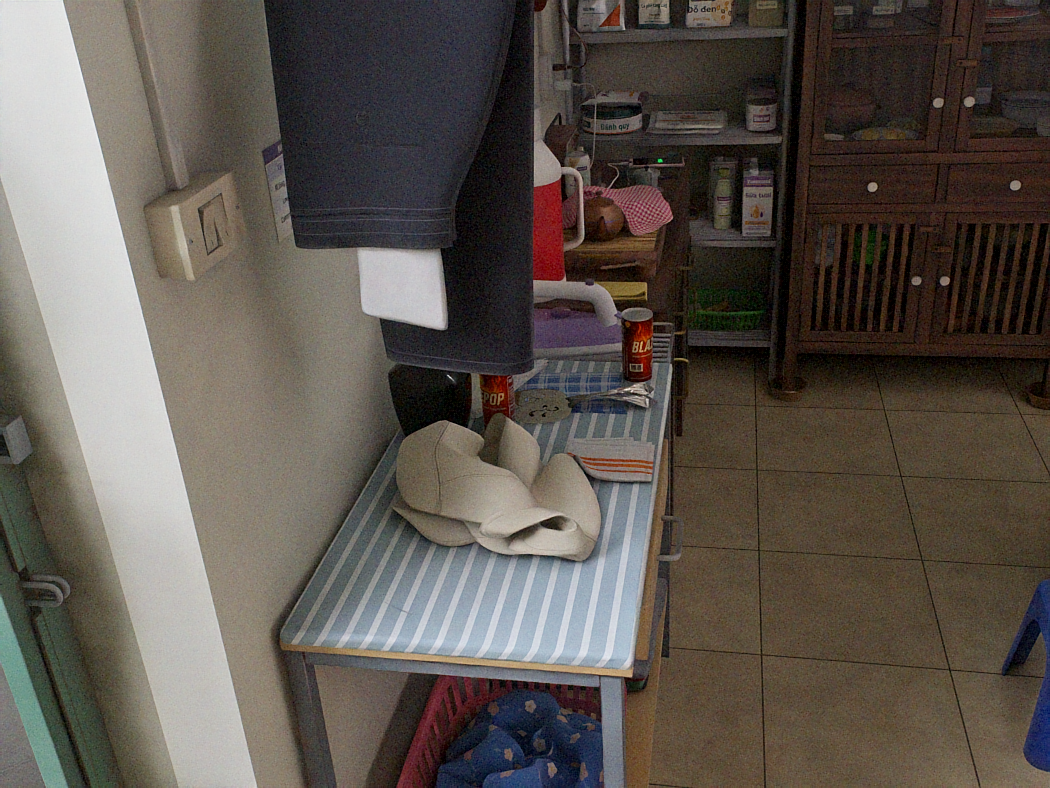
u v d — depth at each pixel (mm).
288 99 1031
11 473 1092
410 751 1688
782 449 3182
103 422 1066
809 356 3737
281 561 1329
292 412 1348
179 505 1099
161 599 1166
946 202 3093
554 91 3001
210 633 1177
